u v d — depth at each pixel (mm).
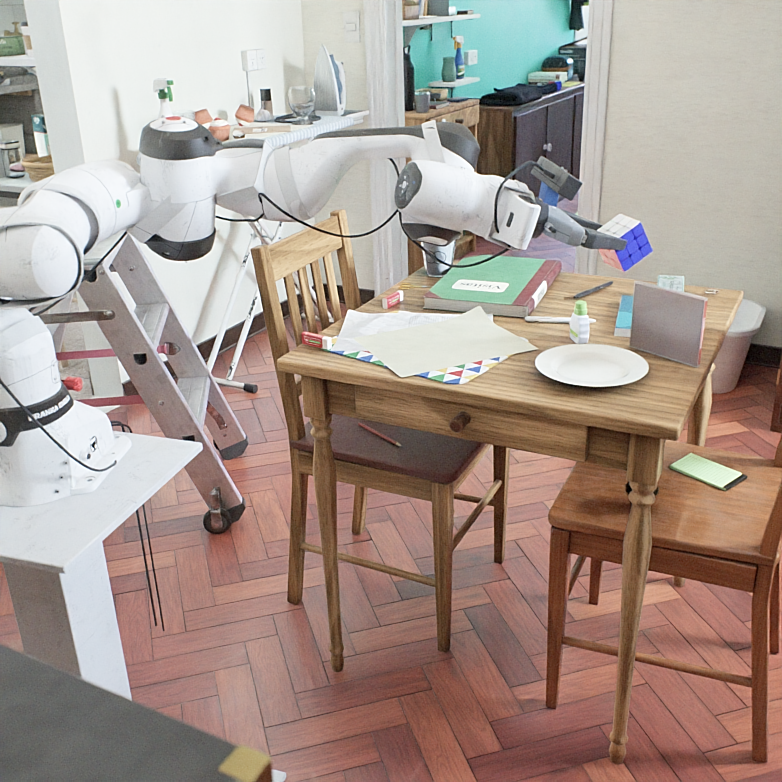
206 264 3589
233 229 3699
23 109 5577
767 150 3189
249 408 3248
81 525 1192
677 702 1879
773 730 1802
